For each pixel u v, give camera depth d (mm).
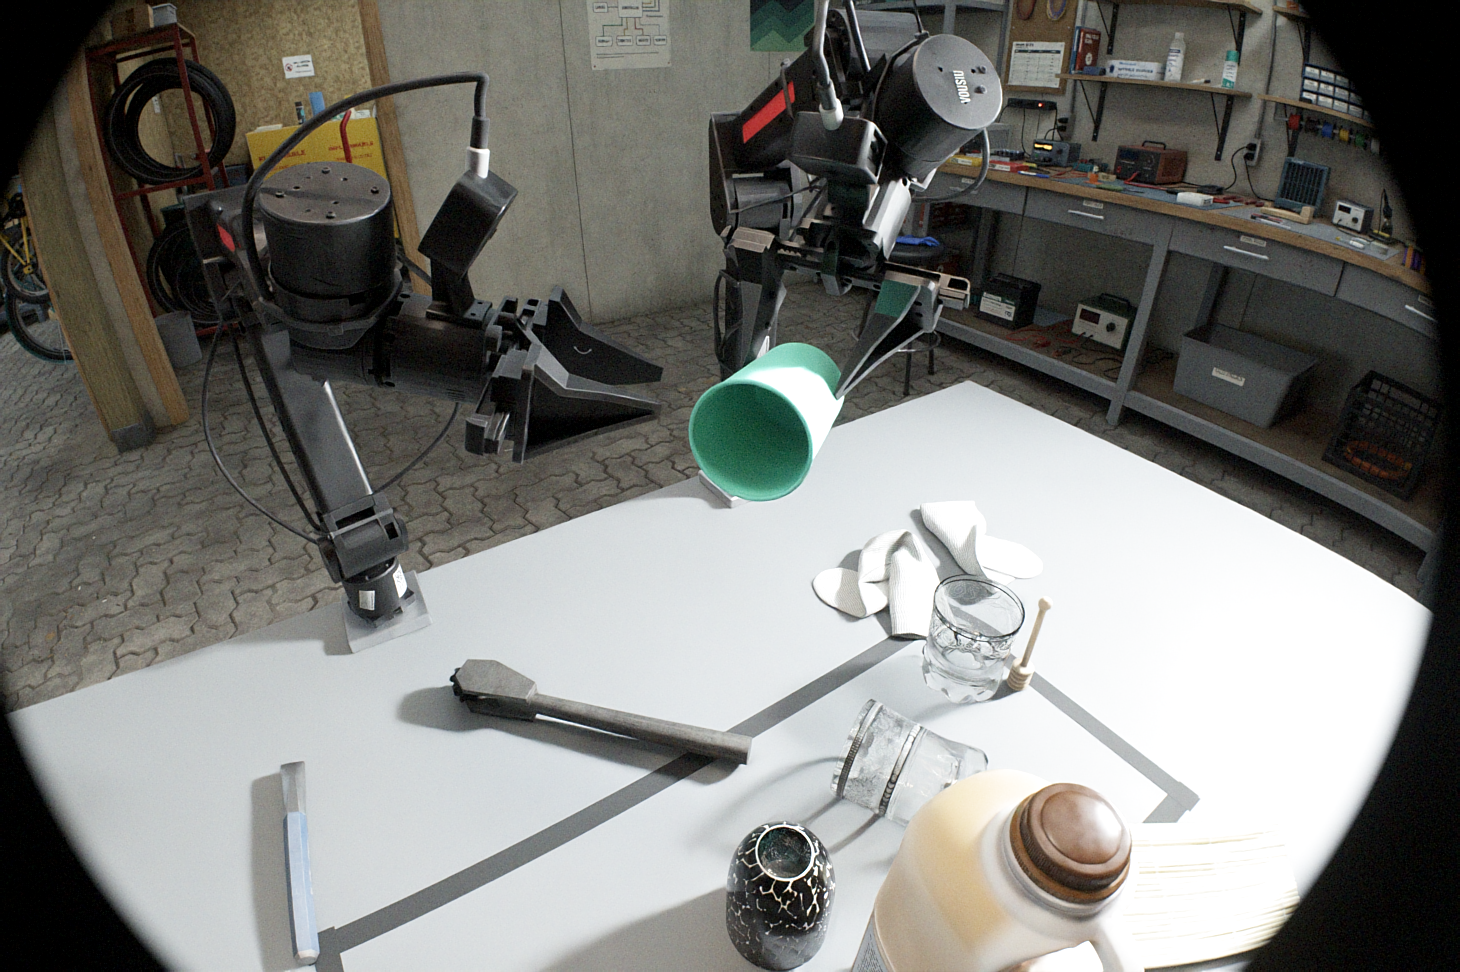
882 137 353
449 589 737
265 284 312
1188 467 2280
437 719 584
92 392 2534
